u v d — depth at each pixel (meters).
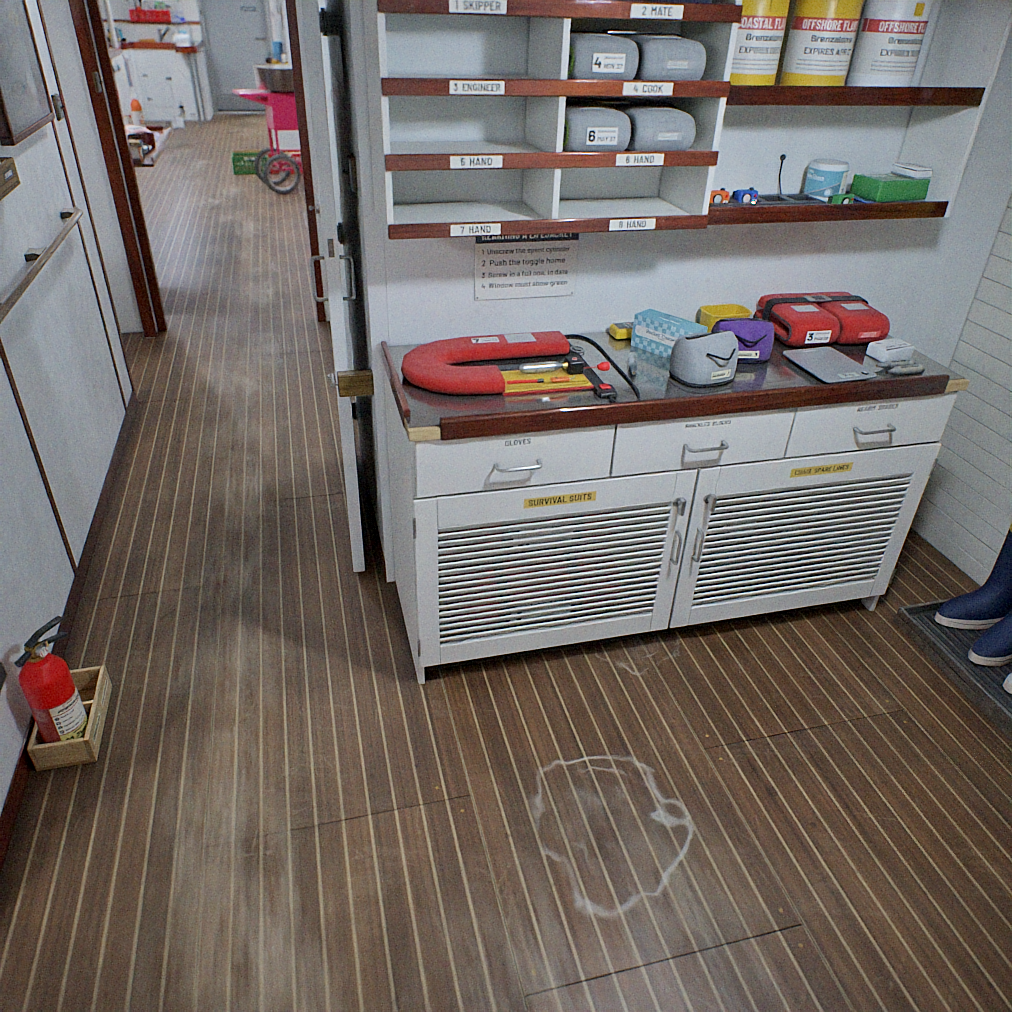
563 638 2.367
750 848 1.930
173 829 1.925
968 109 2.107
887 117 2.288
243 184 7.968
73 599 2.547
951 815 2.026
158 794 2.006
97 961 1.662
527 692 2.335
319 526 3.013
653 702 2.317
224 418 3.727
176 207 7.092
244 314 4.888
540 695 2.327
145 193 7.509
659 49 1.798
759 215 2.080
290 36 3.999
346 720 2.225
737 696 2.347
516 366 2.174
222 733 2.174
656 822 1.982
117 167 4.037
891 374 2.221
